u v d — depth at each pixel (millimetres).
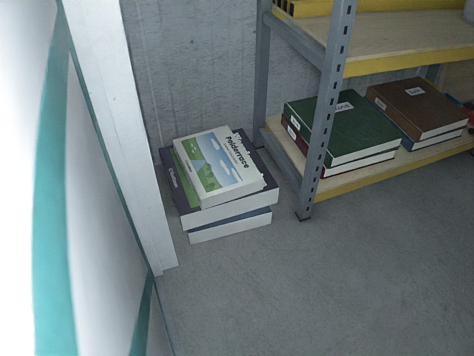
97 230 322
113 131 578
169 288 922
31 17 234
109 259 341
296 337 823
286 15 874
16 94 172
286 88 1215
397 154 1116
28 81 201
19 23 199
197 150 1051
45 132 215
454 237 1015
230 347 809
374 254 986
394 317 846
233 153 1040
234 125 1250
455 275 920
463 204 1110
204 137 1094
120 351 254
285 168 1101
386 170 1072
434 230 1038
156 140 1169
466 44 793
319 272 951
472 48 811
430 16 921
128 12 841
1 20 164
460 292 881
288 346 807
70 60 404
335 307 876
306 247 1011
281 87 1212
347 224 1066
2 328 96
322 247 1009
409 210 1099
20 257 129
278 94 1229
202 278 944
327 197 1045
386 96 1204
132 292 432
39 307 130
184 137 1095
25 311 118
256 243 1023
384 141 1025
